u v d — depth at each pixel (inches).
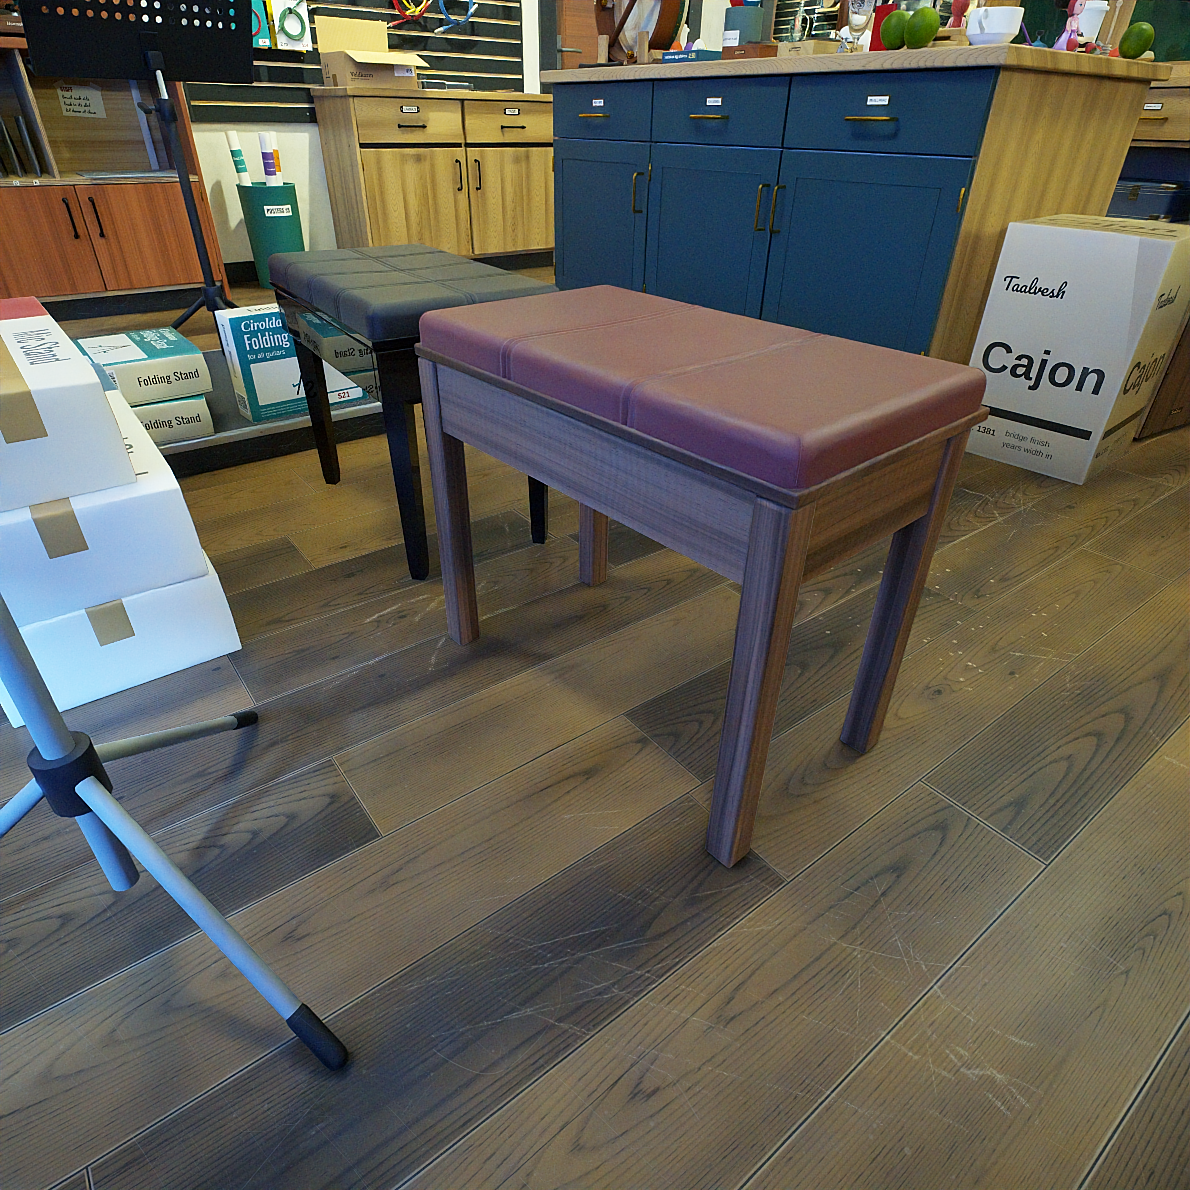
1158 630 48.41
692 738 39.32
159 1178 22.76
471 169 143.51
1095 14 76.46
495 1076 25.32
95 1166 22.99
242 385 67.69
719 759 30.14
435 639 46.43
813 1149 23.65
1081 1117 24.53
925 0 206.84
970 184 66.24
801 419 23.71
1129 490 67.08
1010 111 64.81
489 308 36.86
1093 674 44.42
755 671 26.75
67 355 39.51
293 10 126.89
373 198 135.14
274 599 49.99
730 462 24.28
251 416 69.02
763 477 23.47
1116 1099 24.99
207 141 131.08
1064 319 64.16
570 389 29.18
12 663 22.97
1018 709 41.65
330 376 72.32
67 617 38.41
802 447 22.43
